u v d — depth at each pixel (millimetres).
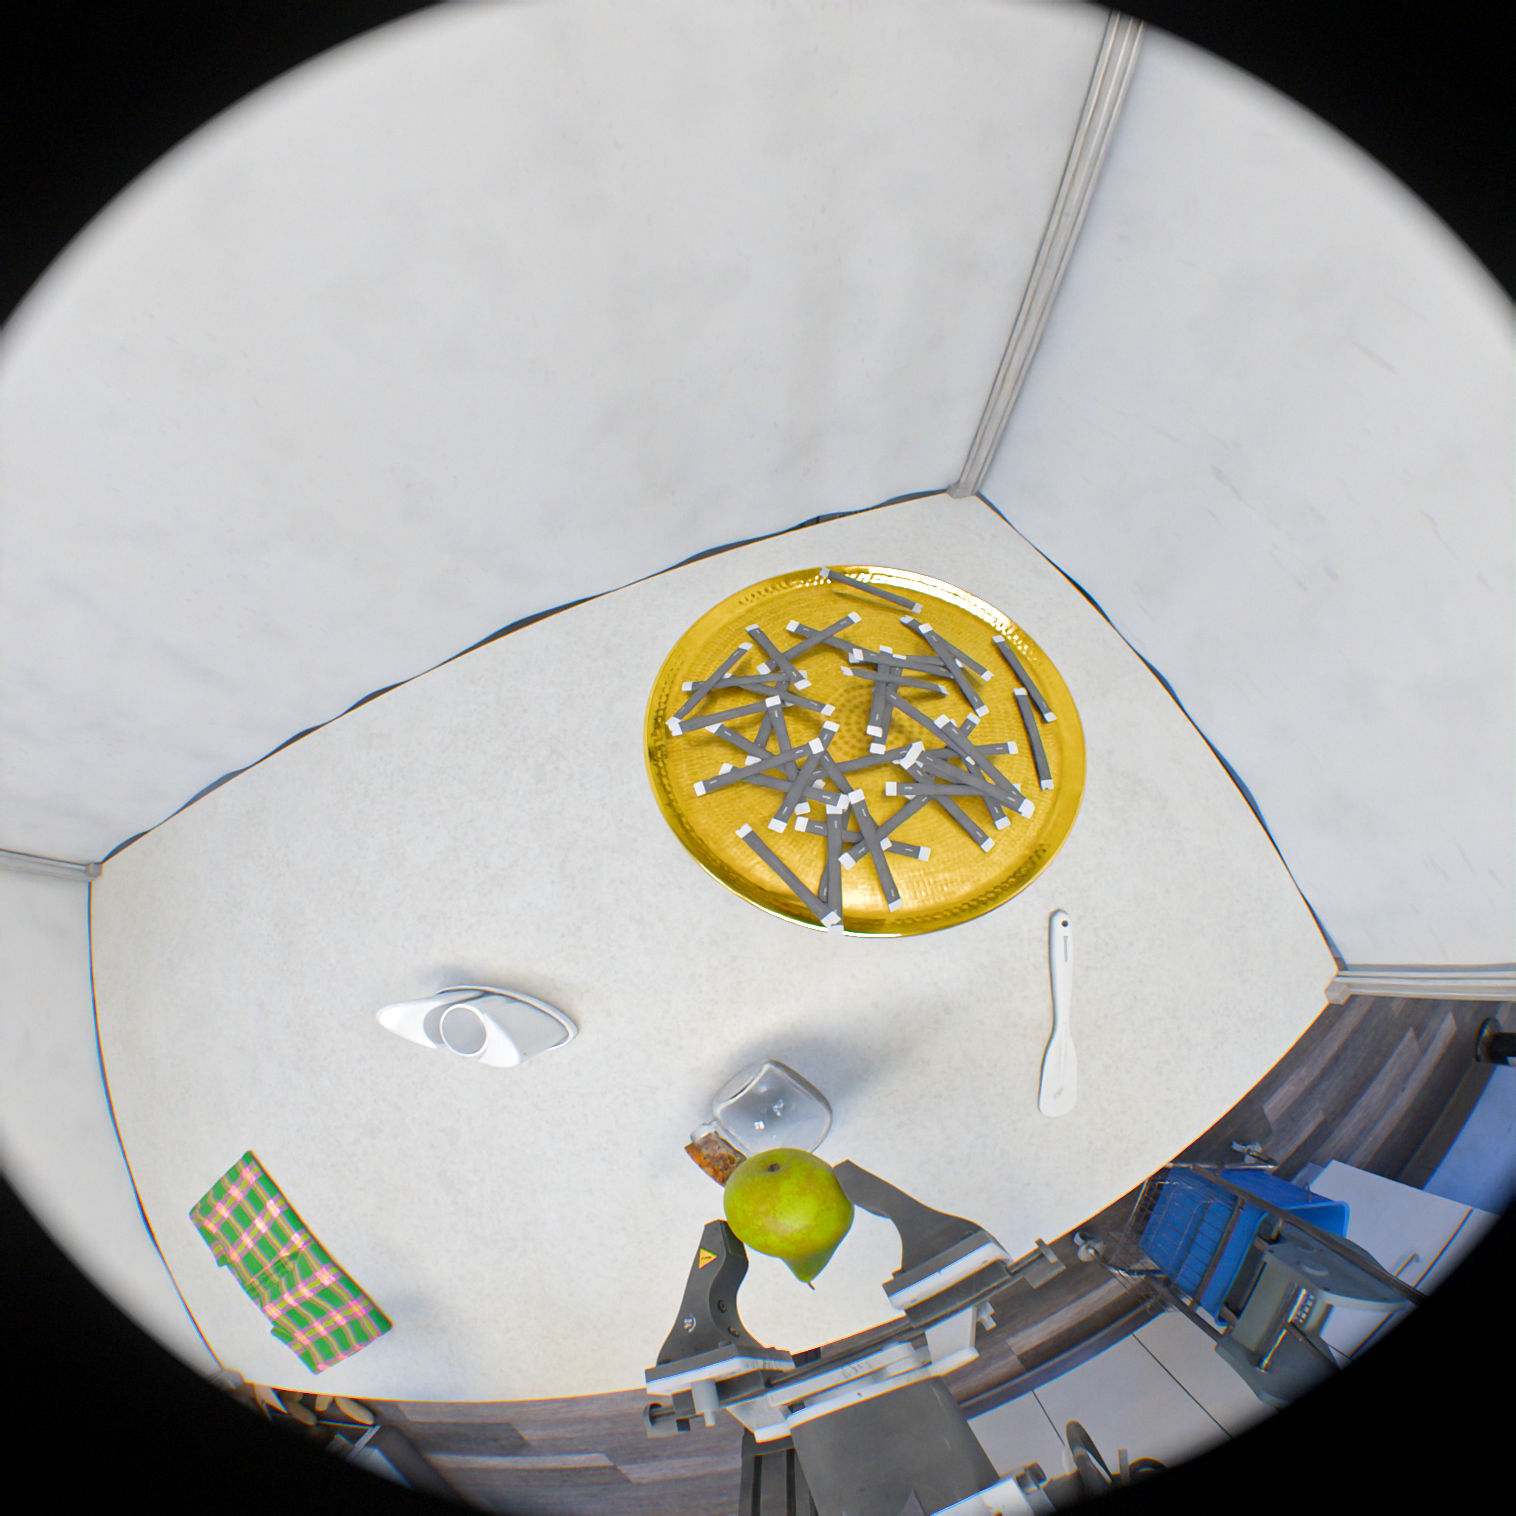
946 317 313
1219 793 382
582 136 119
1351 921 286
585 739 418
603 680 442
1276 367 182
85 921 322
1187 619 373
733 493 441
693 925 354
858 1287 228
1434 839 199
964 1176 266
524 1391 167
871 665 438
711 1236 148
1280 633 289
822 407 379
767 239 212
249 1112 264
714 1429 483
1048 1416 362
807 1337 207
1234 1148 726
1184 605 367
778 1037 319
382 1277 209
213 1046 287
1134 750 403
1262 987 303
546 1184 266
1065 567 487
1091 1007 315
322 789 403
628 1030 322
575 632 466
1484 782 157
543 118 102
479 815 391
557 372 253
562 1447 415
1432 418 114
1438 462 124
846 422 405
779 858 371
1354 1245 265
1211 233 148
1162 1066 287
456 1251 232
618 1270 235
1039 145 159
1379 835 247
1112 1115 275
